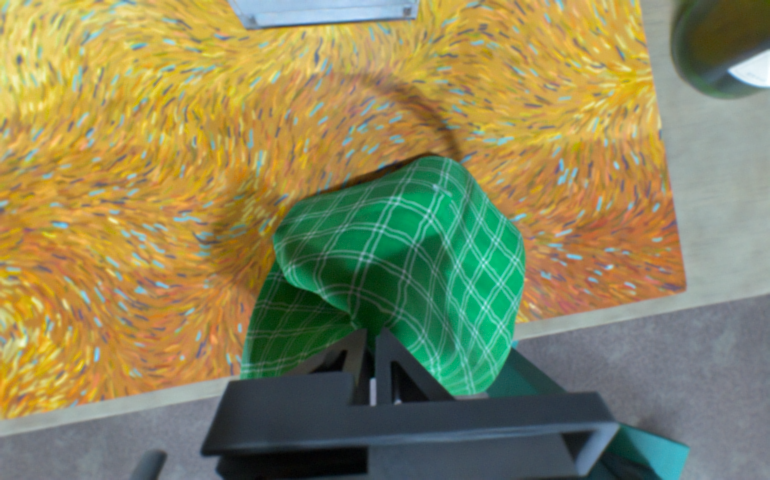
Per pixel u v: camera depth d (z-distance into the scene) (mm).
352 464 73
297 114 243
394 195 177
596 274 254
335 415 71
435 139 246
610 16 246
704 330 1213
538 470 62
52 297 244
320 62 242
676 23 249
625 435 450
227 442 68
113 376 247
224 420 71
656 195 252
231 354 248
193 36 238
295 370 95
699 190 254
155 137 241
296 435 68
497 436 67
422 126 246
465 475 62
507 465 63
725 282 257
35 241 242
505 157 248
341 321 183
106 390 248
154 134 241
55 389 247
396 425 68
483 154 247
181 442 1179
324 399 74
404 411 70
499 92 246
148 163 242
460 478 61
